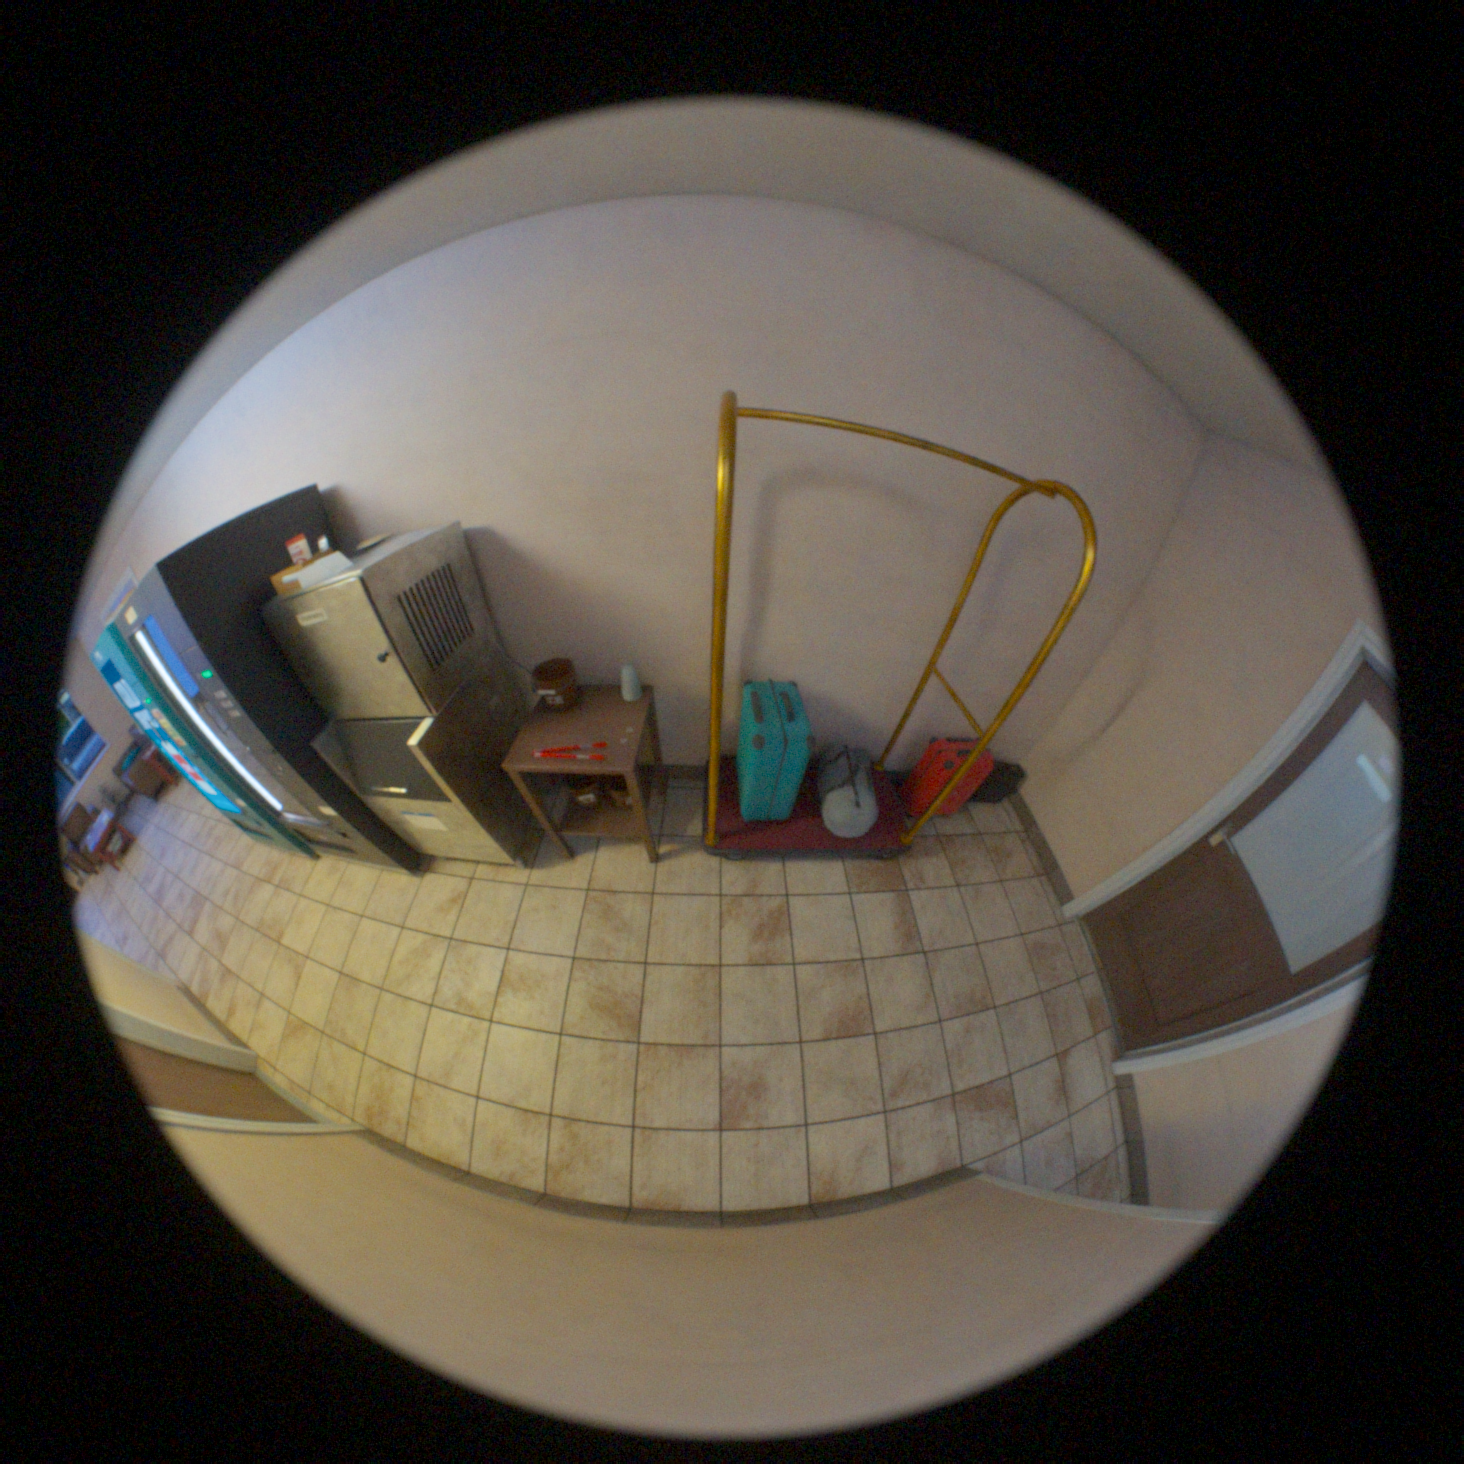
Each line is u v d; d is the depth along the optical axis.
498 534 1.047
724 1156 0.909
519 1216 0.549
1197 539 0.672
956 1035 1.200
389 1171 0.494
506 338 0.552
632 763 1.180
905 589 1.254
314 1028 0.873
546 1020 1.195
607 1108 0.998
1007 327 0.474
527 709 1.697
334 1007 0.980
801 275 0.478
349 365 0.415
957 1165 0.813
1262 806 0.569
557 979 1.316
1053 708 1.692
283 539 0.603
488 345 0.553
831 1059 1.168
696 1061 1.153
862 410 0.790
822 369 0.704
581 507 1.017
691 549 1.156
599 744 1.209
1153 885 1.109
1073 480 0.810
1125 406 0.513
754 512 1.061
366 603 0.656
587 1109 0.984
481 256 0.306
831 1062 1.160
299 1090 0.639
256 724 0.650
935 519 1.035
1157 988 0.938
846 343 0.633
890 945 1.498
